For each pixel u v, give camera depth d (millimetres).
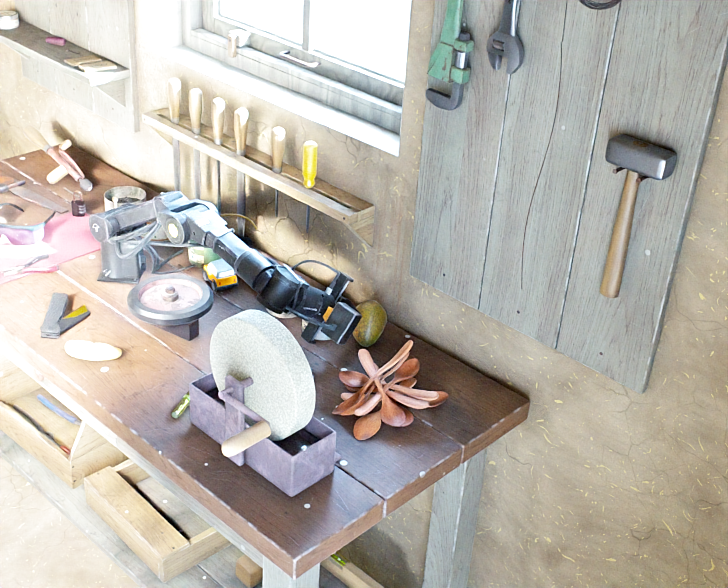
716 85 1492
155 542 2317
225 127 2381
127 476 2563
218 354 1748
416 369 1955
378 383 1894
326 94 2228
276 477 1695
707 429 1727
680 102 1538
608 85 1614
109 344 2033
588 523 1992
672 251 1633
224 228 1965
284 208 2327
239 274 1912
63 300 2128
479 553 2252
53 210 2509
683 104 1536
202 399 1780
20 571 2616
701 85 1506
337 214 2084
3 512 2792
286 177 2219
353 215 2071
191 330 2050
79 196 2587
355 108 2180
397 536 2444
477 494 2089
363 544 2556
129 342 2043
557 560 2087
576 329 1823
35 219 2467
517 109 1753
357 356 2050
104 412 1863
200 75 2382
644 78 1566
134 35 2507
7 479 2905
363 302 2087
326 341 2089
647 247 1663
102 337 2053
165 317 1984
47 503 2832
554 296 1833
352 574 2316
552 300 1839
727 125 1522
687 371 1716
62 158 2659
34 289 2193
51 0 2687
